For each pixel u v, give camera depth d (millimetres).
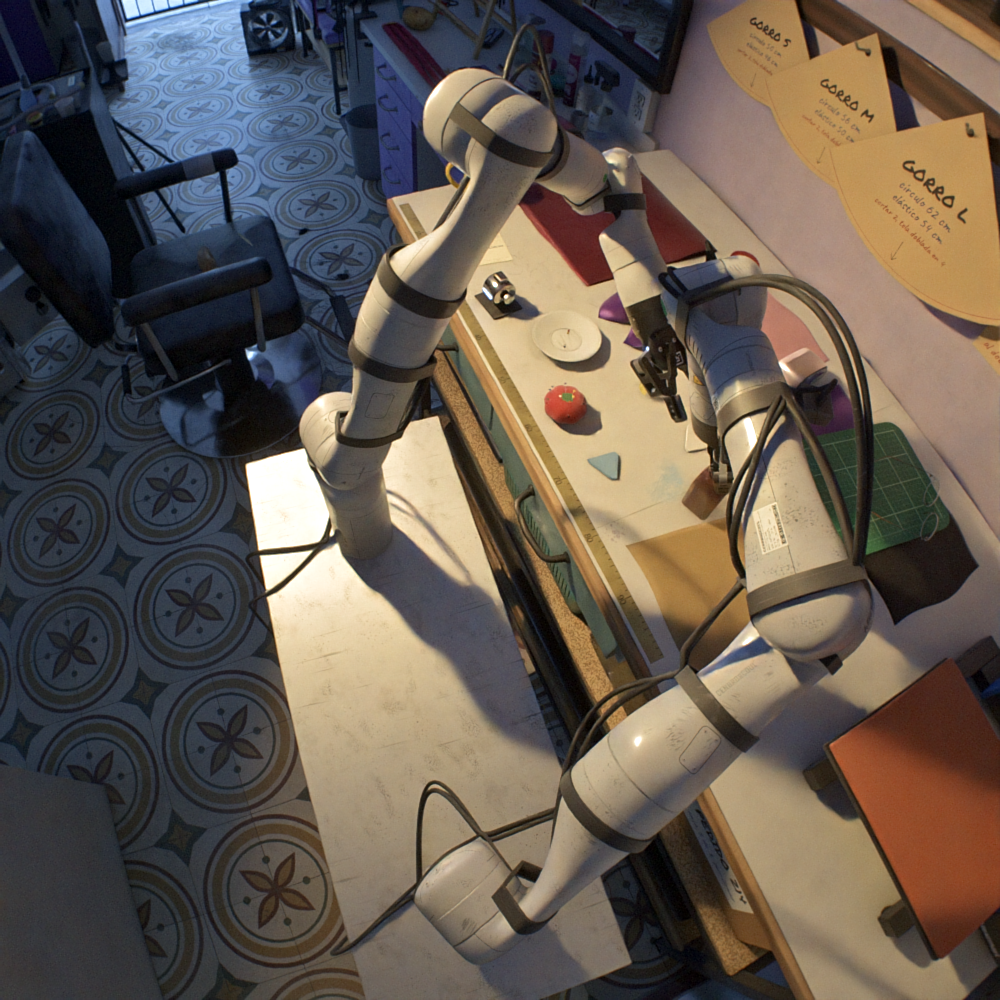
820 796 730
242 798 1460
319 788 852
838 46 911
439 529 1069
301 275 1955
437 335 662
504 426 1022
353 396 703
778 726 777
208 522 1833
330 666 943
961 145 733
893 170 859
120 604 1686
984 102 718
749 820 716
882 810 624
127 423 1992
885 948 629
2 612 1636
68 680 1562
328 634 968
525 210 1258
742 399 512
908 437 1033
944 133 750
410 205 1252
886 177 877
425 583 1020
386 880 795
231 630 1677
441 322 647
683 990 1202
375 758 880
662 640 832
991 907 561
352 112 2533
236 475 1918
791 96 1002
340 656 952
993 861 588
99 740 1492
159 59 3375
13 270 1828
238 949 1275
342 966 1279
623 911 1376
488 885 531
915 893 574
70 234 1315
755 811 721
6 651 1581
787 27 955
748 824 713
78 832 1200
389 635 974
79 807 1253
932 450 1023
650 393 835
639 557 890
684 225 1254
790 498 453
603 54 1538
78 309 1317
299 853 1406
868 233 955
